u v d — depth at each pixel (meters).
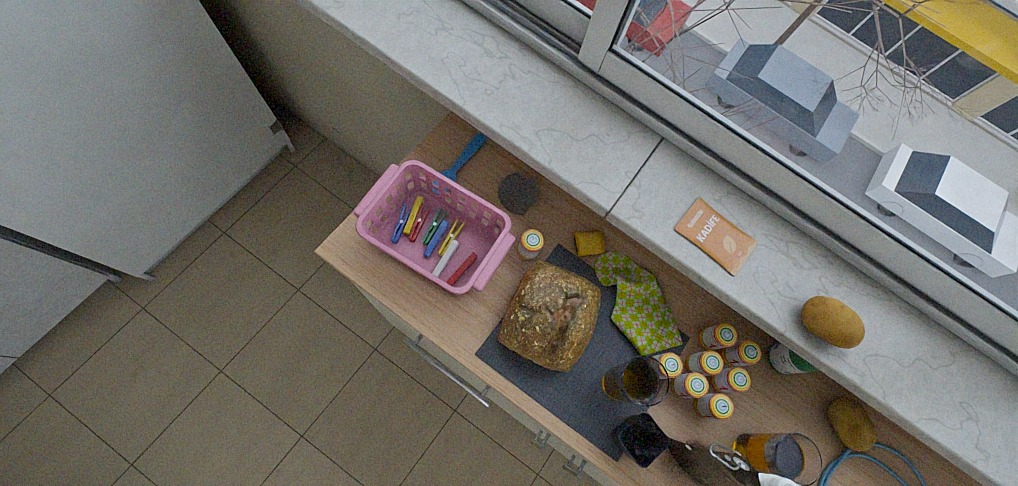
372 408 1.453
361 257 0.783
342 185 1.665
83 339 1.413
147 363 1.414
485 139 0.876
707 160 0.732
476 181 0.852
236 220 1.581
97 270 1.378
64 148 0.997
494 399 1.257
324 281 1.555
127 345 1.423
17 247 1.119
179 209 1.372
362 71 1.071
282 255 1.563
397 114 1.144
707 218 0.710
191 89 1.163
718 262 0.692
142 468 1.331
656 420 0.760
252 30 1.293
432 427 1.457
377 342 1.515
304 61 1.240
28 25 0.819
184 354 1.434
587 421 0.745
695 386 0.726
